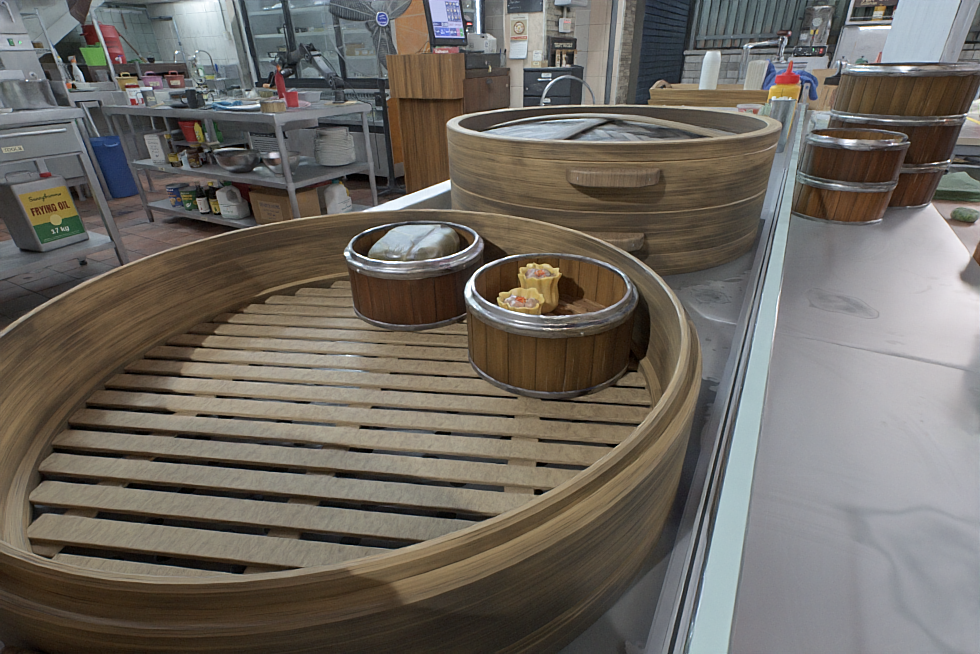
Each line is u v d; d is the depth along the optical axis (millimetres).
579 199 545
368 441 316
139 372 396
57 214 2557
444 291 434
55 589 163
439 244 453
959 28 1702
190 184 5020
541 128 697
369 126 4582
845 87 801
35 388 323
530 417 339
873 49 4695
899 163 702
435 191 826
